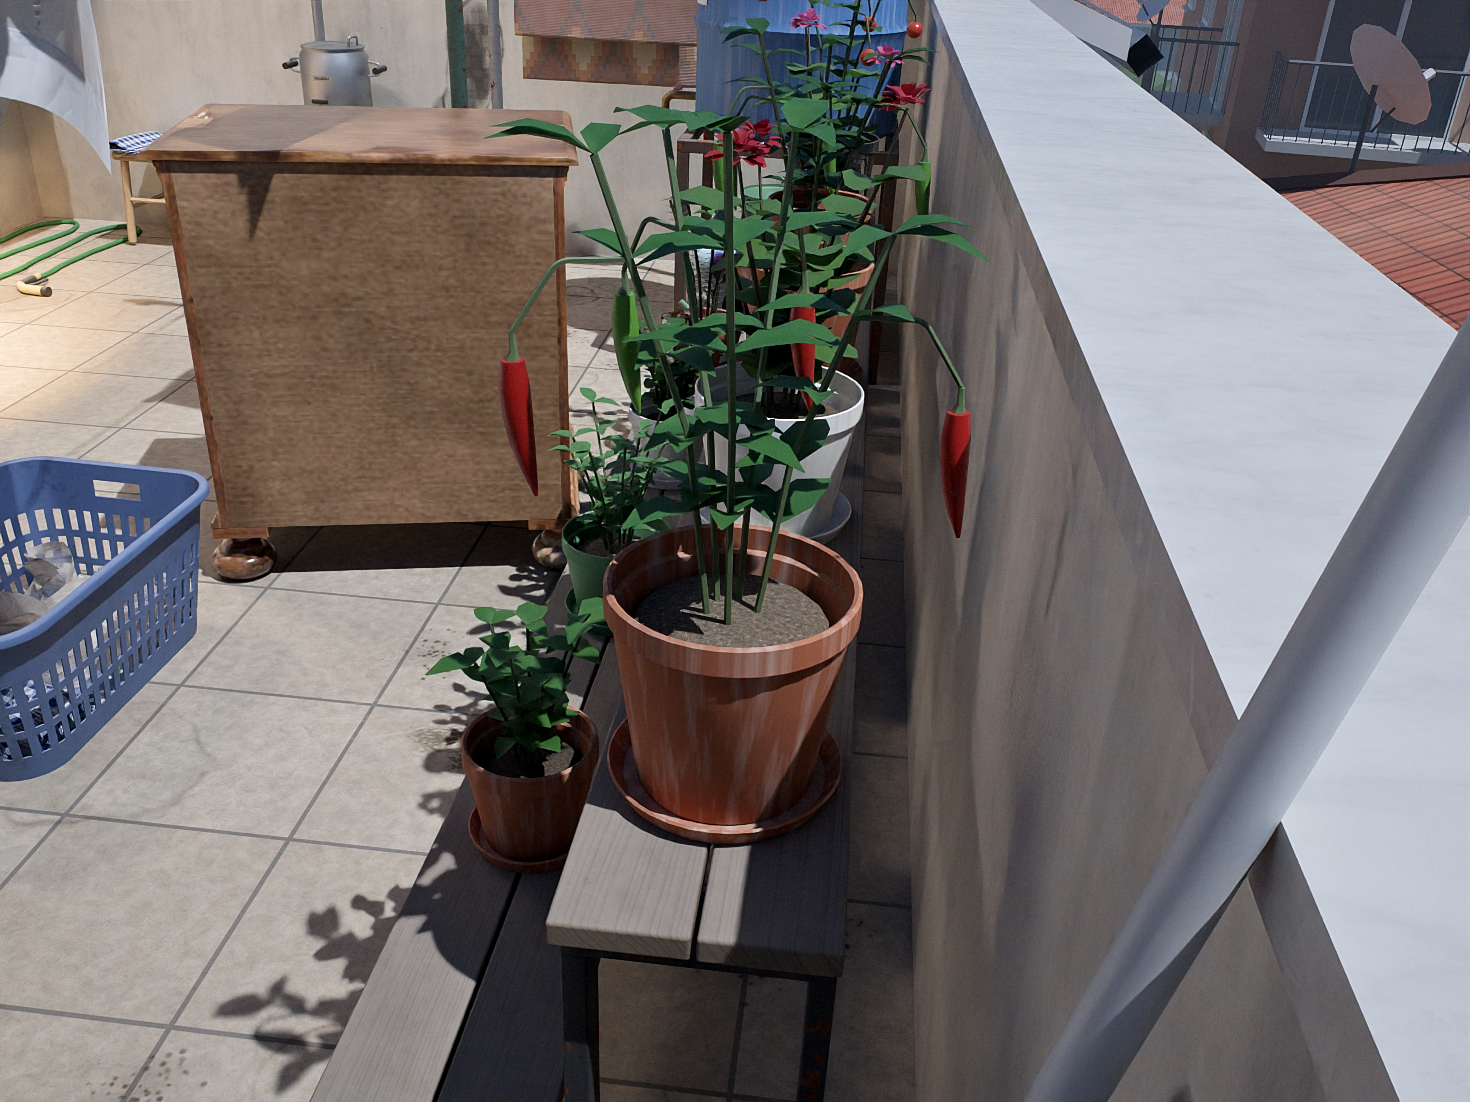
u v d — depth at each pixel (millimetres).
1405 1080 273
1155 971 370
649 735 909
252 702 2032
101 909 1619
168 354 3441
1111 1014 382
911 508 2447
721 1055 1457
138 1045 1436
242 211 2047
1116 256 897
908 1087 1429
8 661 1711
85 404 3104
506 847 1282
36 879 1662
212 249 2069
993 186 1451
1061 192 1085
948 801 1354
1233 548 495
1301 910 329
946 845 1336
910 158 4151
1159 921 365
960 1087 1070
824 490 900
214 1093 1385
